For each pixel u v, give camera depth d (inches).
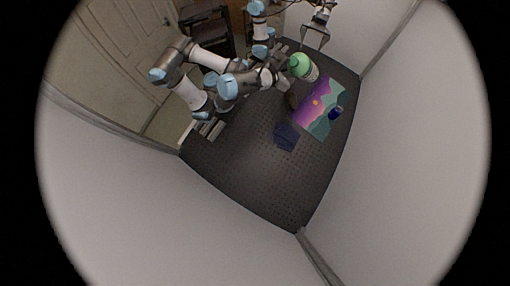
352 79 31.95
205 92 17.68
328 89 30.22
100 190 3.49
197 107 16.91
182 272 3.67
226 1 62.10
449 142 3.27
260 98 29.32
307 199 22.99
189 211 10.27
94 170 3.87
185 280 3.27
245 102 28.69
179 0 55.26
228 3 63.54
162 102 68.79
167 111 67.44
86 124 5.05
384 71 19.06
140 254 2.85
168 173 14.38
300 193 23.35
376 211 9.32
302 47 35.09
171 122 65.35
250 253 9.19
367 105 23.11
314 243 15.39
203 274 4.38
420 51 7.39
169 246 4.86
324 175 24.31
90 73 17.69
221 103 14.03
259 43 22.01
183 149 25.46
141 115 57.27
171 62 10.49
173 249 4.86
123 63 32.18
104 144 6.65
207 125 25.78
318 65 32.80
